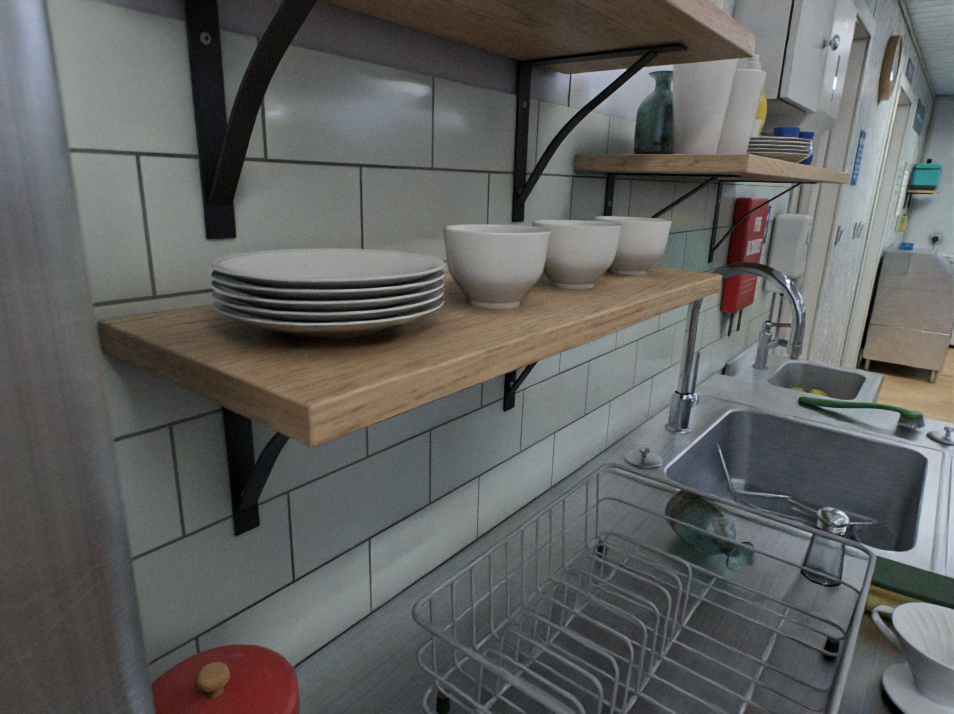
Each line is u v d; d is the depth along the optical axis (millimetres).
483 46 646
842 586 779
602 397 1100
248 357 338
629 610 722
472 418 788
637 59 688
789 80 1215
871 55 2662
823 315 3051
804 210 2773
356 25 537
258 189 488
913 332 4657
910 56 3785
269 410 293
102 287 411
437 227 664
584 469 1076
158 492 471
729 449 1400
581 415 1045
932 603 692
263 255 430
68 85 374
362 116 555
